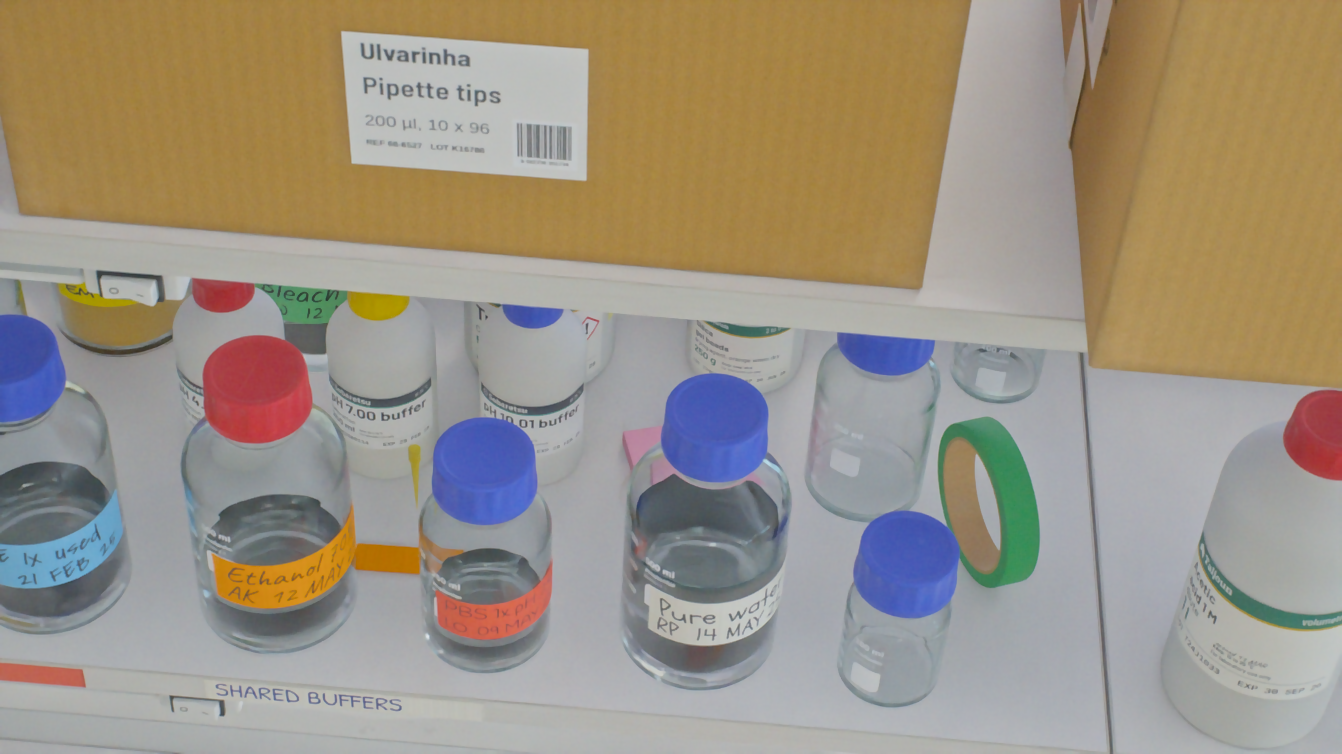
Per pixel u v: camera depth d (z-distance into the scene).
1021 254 1.049
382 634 1.272
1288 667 1.195
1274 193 0.923
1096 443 1.402
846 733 1.244
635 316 1.458
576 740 1.794
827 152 0.974
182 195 1.015
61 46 0.961
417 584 1.298
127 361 1.407
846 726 1.246
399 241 1.026
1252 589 1.167
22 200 1.023
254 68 0.963
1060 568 1.332
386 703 1.251
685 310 1.031
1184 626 1.232
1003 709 1.260
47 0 0.945
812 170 0.982
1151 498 1.374
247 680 1.246
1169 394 1.435
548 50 0.945
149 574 1.293
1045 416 1.416
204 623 1.271
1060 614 1.308
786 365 1.405
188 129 0.988
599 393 1.409
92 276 1.050
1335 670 1.217
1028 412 1.418
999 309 1.023
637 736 1.786
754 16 0.927
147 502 1.329
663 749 1.795
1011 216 1.066
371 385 1.294
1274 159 0.911
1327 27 0.865
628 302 1.029
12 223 1.027
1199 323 0.975
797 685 1.264
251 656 1.257
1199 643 1.220
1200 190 0.924
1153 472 1.388
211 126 0.986
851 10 0.922
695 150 0.978
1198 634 1.218
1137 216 0.936
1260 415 1.427
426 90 0.964
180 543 1.310
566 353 1.292
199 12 0.945
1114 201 0.964
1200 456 1.400
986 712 1.258
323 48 0.953
